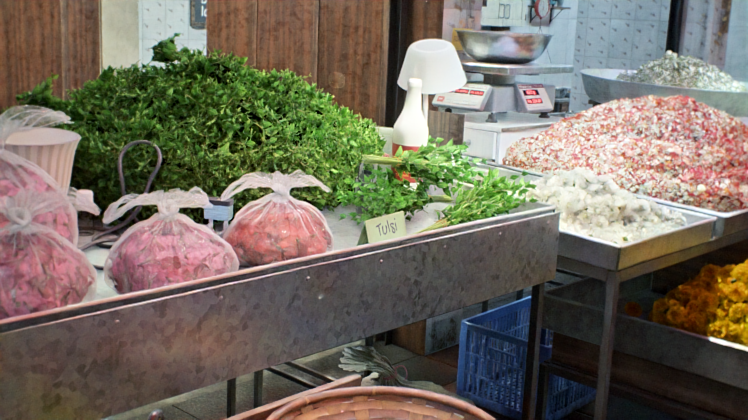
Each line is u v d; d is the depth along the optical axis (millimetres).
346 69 3852
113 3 5117
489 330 3191
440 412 1406
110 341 1252
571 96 5755
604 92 4108
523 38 3180
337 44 3871
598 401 2095
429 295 1736
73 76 5041
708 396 2311
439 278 1749
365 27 3752
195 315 1348
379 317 1644
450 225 1896
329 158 2038
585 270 2078
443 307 1773
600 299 2800
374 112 3772
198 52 2132
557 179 2326
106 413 1267
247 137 1886
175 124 1860
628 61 5466
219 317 1381
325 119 2185
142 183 1782
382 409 1424
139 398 1302
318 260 1528
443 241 1739
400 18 3567
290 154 1928
